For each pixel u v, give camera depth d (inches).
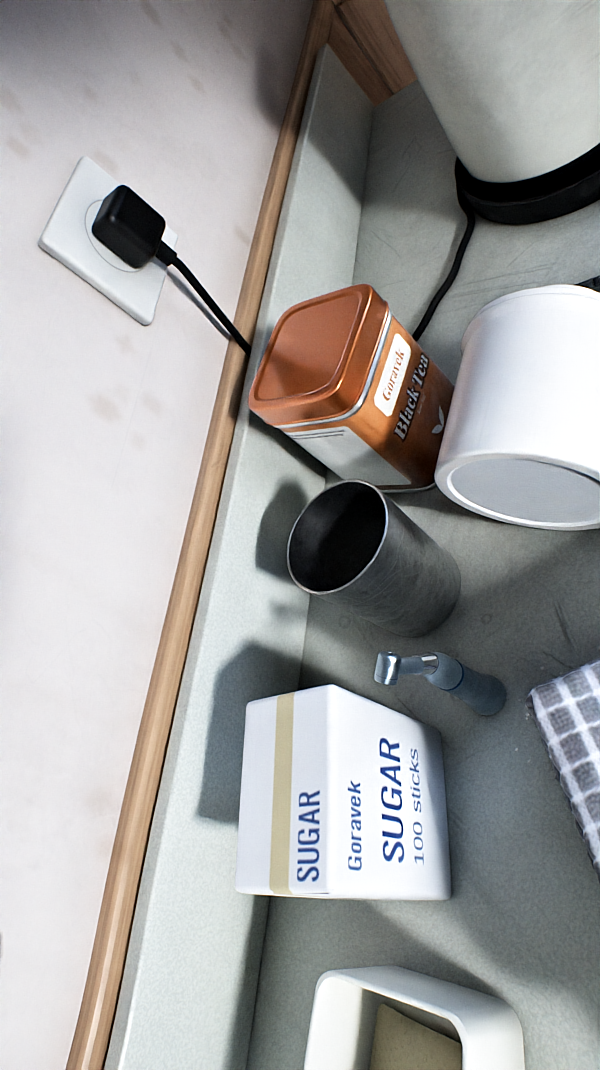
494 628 13.94
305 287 20.70
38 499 13.52
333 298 15.20
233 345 18.75
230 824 14.35
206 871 13.61
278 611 16.86
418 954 12.06
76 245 15.00
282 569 17.30
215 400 18.13
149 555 15.42
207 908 13.43
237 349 18.63
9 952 11.22
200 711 14.31
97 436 14.93
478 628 14.20
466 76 15.26
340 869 9.89
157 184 17.99
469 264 19.33
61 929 12.05
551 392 11.06
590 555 13.18
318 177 22.73
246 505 16.69
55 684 13.04
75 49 16.50
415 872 11.39
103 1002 11.87
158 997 12.09
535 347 11.45
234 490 16.47
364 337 14.11
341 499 14.60
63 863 12.40
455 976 11.43
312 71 25.51
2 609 12.51
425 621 14.55
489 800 12.49
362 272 22.96
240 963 13.76
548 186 17.17
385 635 15.77
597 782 8.69
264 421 16.16
